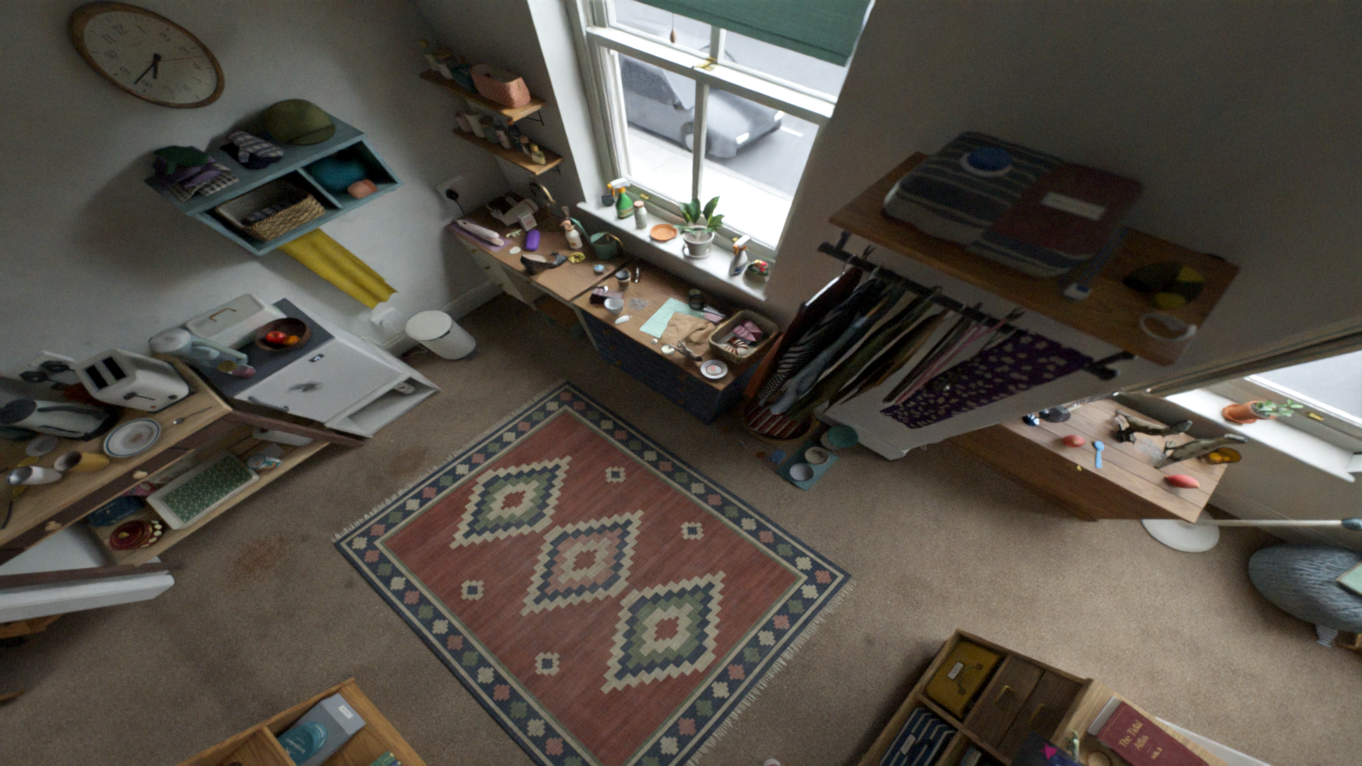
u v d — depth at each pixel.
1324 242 0.674
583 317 2.126
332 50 1.461
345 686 1.871
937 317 1.042
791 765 1.758
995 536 2.150
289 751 1.615
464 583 2.093
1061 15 0.640
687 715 1.837
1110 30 0.624
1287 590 1.863
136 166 1.349
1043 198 0.694
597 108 1.593
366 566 2.137
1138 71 0.641
